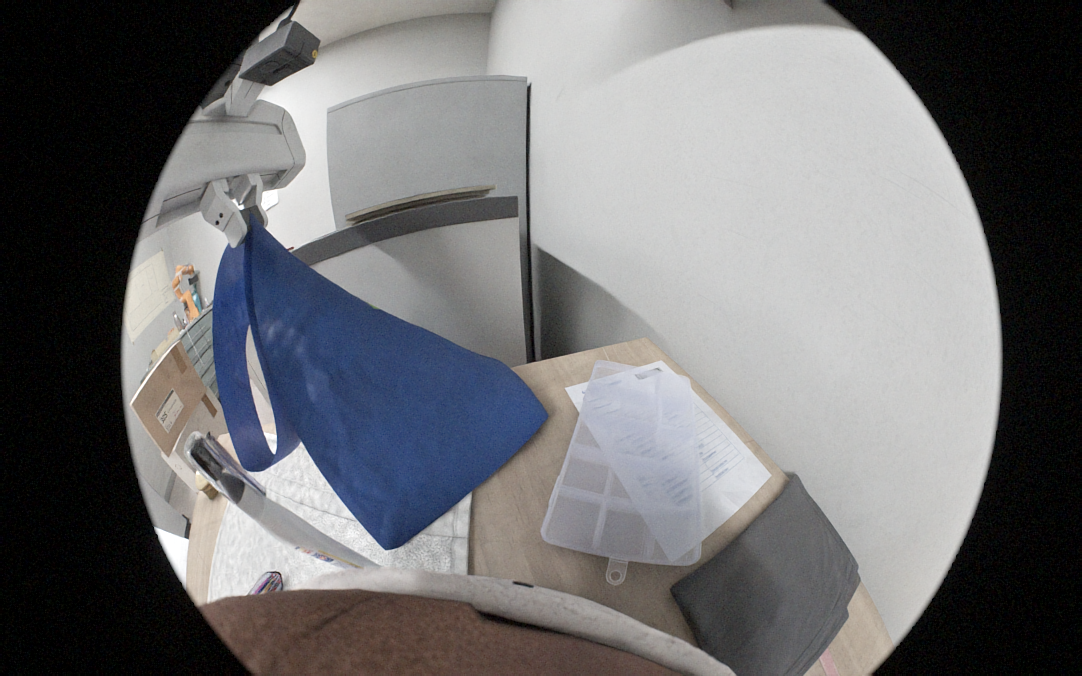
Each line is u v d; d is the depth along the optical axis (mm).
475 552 121
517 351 354
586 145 348
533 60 390
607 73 220
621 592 103
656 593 100
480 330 312
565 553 125
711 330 239
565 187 467
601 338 485
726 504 142
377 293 230
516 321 326
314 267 175
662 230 267
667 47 119
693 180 198
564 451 189
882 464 66
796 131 78
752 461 169
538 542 131
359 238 186
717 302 223
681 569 110
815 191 92
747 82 84
